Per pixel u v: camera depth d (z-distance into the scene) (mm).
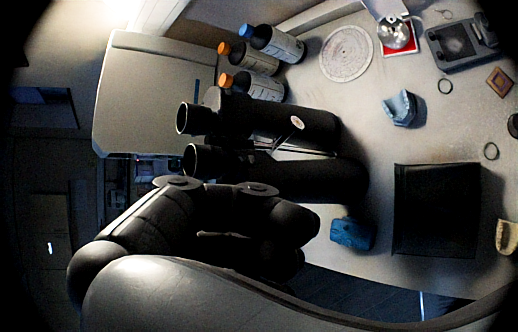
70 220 2579
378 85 445
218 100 351
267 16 592
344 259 503
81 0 369
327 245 541
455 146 326
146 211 51
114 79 473
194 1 503
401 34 369
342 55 505
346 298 1358
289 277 81
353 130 496
